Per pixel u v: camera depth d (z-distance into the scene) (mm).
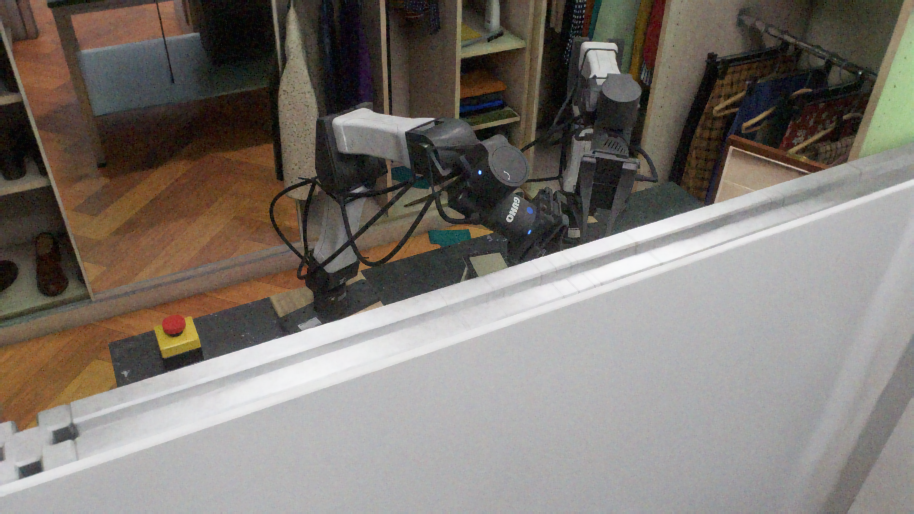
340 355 401
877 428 806
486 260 1566
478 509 517
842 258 559
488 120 2926
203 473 378
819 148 1992
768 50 2366
